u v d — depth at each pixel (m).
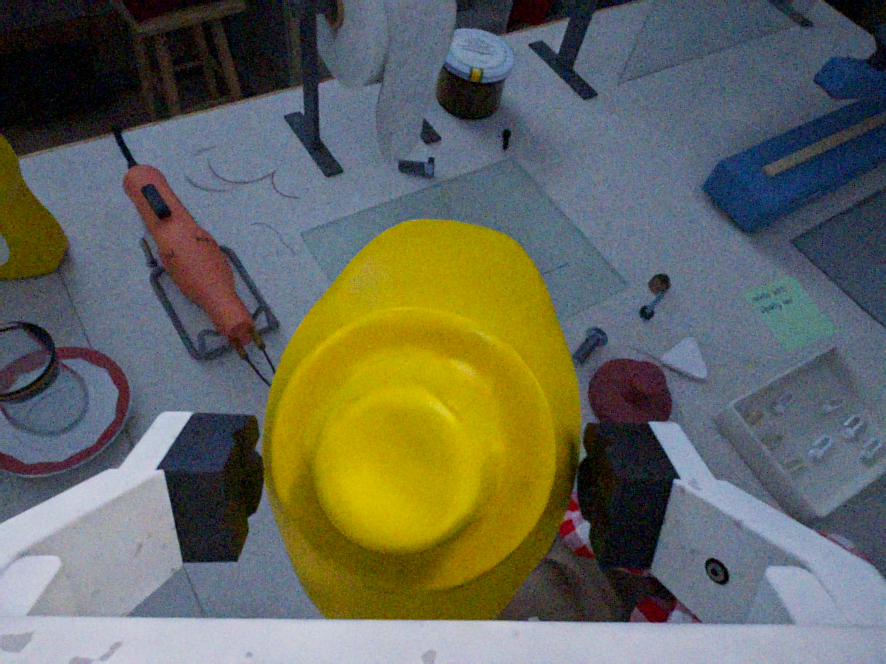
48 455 0.422
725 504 0.080
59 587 0.065
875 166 0.739
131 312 0.501
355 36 0.511
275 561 0.417
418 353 0.083
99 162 0.580
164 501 0.084
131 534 0.080
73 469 0.428
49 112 1.704
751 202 0.633
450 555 0.081
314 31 0.519
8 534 0.070
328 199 0.600
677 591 0.088
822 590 0.066
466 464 0.062
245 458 0.095
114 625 0.051
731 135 0.759
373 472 0.064
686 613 0.380
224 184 0.589
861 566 0.069
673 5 0.910
